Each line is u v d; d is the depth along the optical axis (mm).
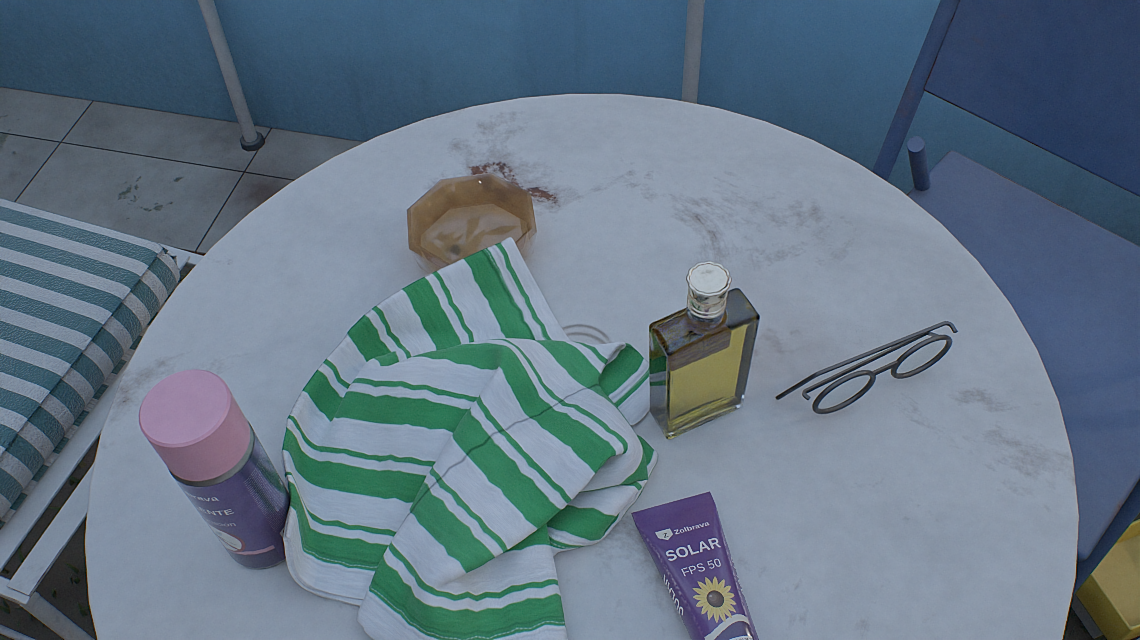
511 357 726
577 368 749
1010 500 698
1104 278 1153
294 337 806
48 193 1937
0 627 1255
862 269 823
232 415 578
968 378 757
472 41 1727
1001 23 1018
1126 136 983
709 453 729
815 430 737
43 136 2034
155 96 2030
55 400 1046
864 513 697
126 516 718
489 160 914
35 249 1146
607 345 756
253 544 659
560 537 676
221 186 1928
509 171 905
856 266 825
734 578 648
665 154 909
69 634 1054
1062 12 976
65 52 1999
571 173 900
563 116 944
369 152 927
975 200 1231
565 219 868
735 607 629
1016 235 1196
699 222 860
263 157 1970
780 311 801
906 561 675
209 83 1964
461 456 686
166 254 1160
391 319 780
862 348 777
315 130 1989
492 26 1693
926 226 847
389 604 655
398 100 1873
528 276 805
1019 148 1612
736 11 1556
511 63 1742
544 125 938
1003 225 1206
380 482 718
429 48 1762
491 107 955
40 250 1145
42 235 1160
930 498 701
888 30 1515
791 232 849
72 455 1076
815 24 1538
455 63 1773
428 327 792
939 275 816
